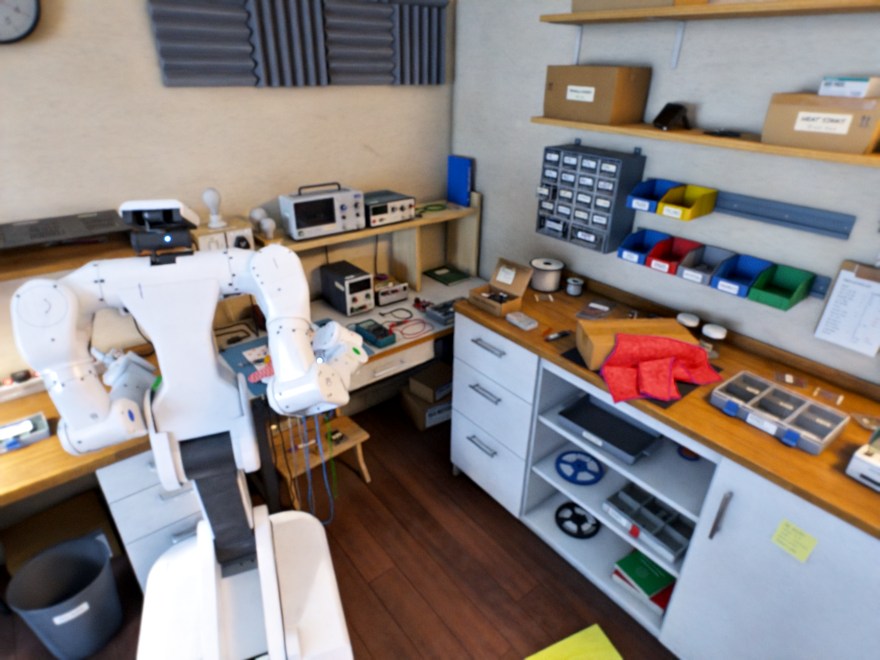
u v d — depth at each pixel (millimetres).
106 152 1702
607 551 1942
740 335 1718
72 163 1657
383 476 2415
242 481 1394
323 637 1364
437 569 1982
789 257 1554
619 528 1713
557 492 2202
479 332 1939
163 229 1097
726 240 1681
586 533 2014
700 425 1357
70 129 1623
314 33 1955
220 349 1968
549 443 1992
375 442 2626
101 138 1680
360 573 1961
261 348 1975
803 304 1560
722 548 1382
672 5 1430
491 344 1904
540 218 2093
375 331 2032
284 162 2085
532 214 2297
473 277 2670
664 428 1441
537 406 1832
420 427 2700
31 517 1929
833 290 1470
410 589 1906
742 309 1704
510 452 2001
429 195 2612
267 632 1346
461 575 1961
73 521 1916
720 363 1641
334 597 1467
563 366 1638
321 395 1085
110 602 1684
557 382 1856
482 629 1778
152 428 1179
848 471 1196
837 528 1140
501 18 2129
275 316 1113
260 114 1959
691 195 1713
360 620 1798
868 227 1388
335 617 1413
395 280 2612
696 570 1469
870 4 1112
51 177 1637
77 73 1584
